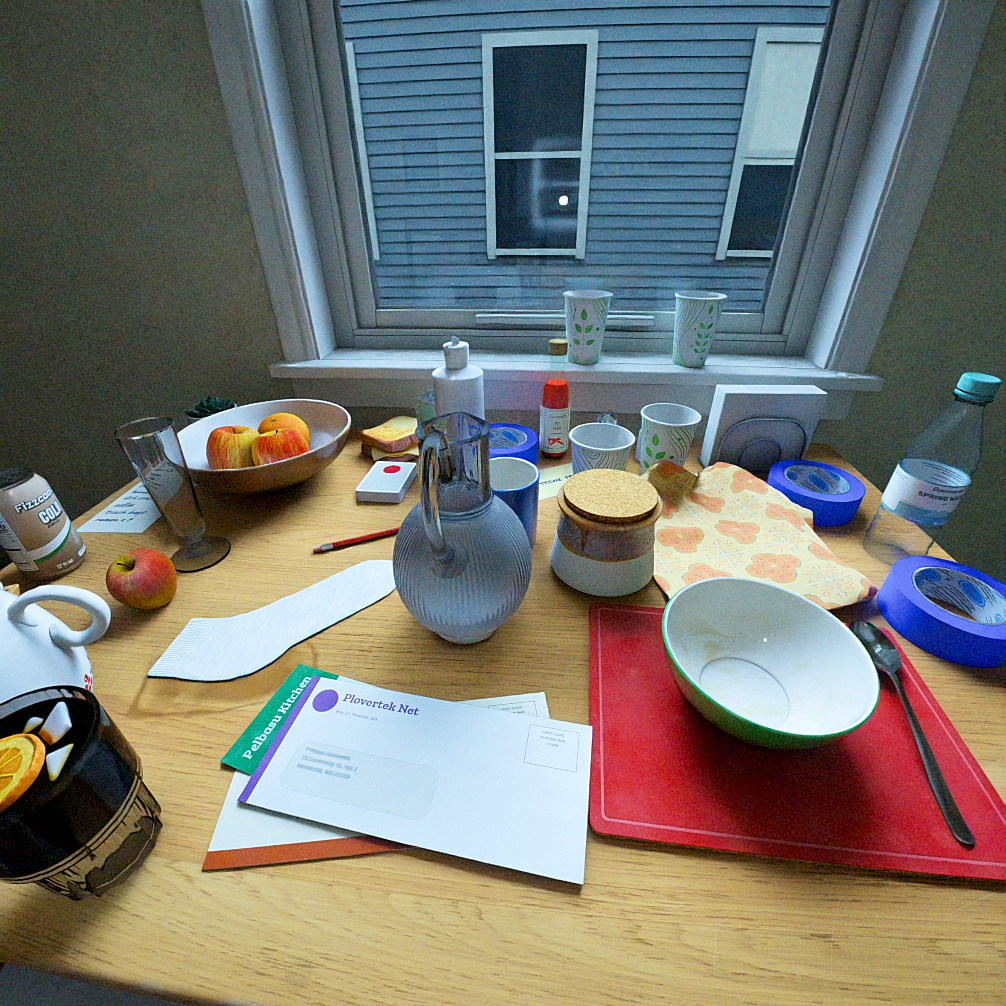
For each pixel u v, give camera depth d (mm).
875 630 423
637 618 457
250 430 660
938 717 360
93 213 741
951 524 898
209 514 634
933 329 716
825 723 328
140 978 241
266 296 791
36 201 738
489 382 823
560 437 734
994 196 615
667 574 516
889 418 799
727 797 315
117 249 770
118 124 670
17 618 306
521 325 861
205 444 697
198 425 693
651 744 349
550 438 735
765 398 651
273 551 563
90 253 777
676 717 367
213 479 572
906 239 643
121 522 618
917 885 272
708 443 709
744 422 664
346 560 548
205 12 579
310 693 388
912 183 610
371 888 279
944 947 246
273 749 347
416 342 886
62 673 323
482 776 330
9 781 222
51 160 703
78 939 253
